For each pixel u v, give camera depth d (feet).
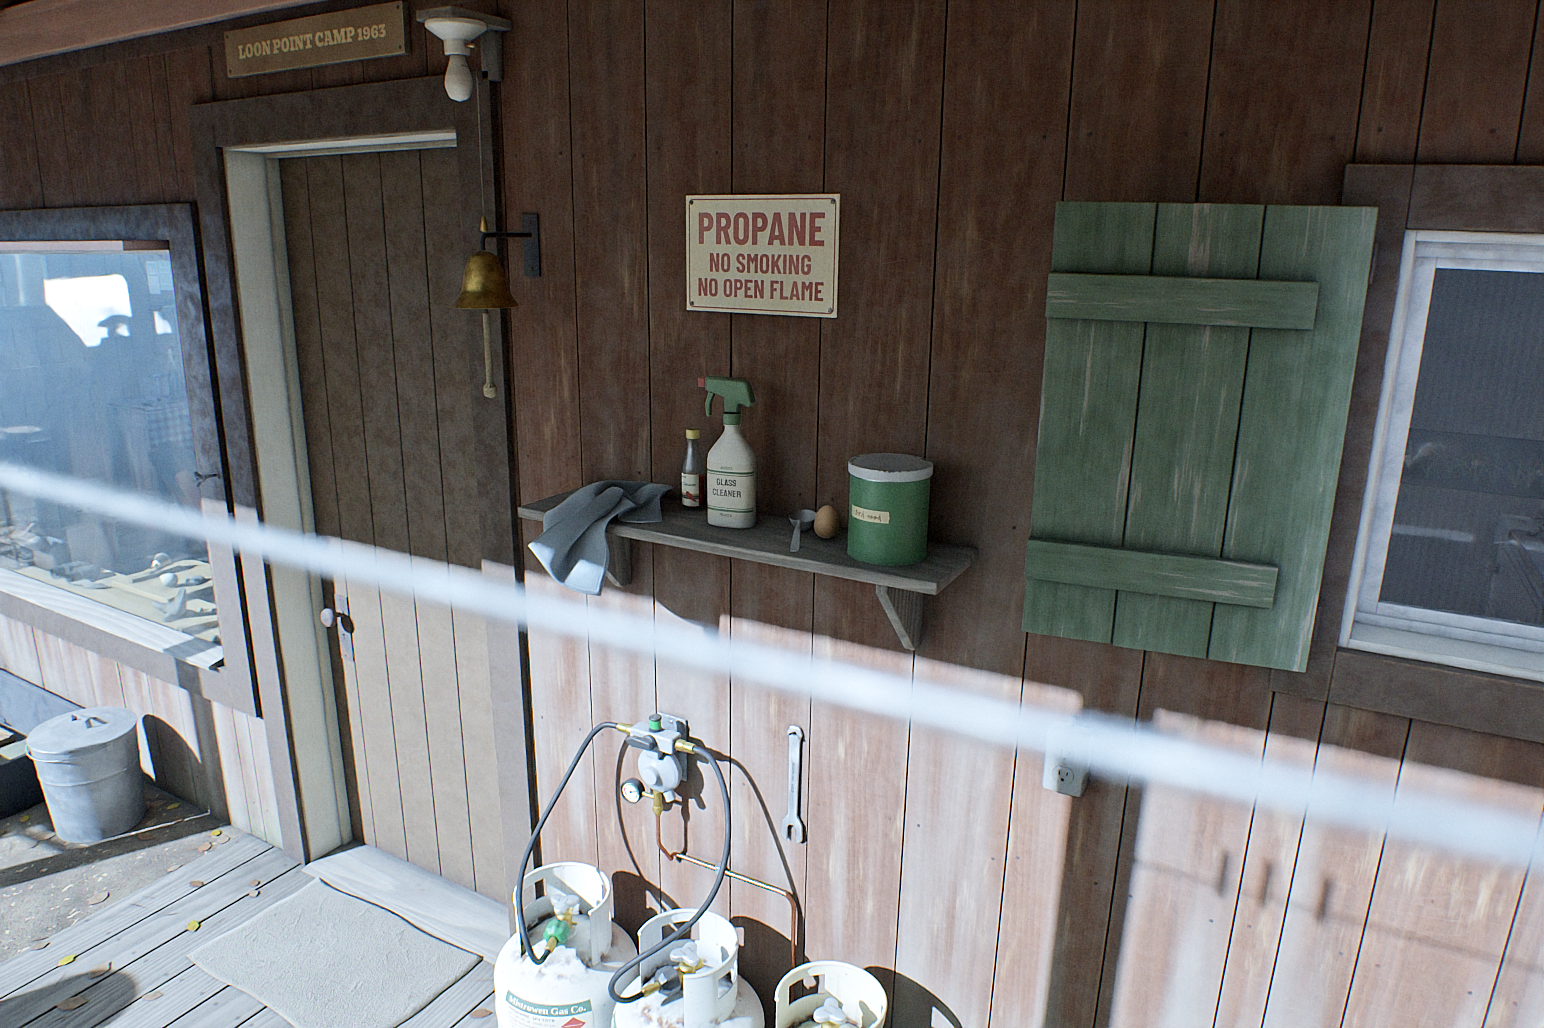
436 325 7.687
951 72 4.936
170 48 7.843
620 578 6.580
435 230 7.473
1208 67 4.390
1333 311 4.157
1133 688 5.194
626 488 6.166
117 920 8.583
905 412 5.472
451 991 7.910
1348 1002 4.999
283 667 8.963
